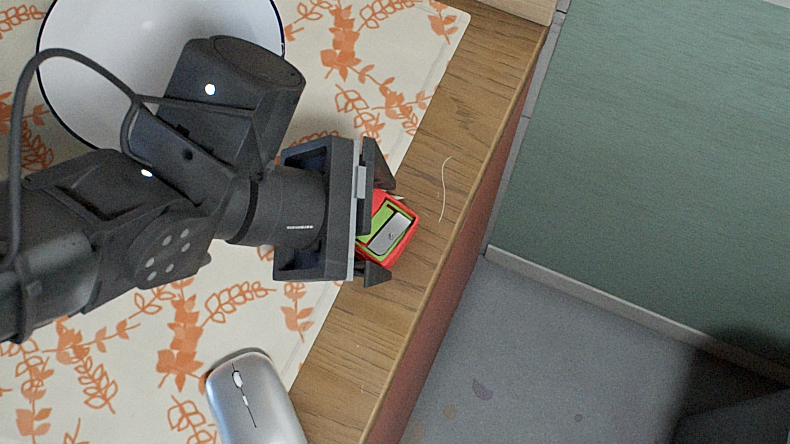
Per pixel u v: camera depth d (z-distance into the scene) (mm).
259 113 419
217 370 594
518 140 982
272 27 638
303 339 617
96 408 606
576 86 800
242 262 637
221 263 637
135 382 611
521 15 695
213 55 419
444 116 673
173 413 603
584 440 1453
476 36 695
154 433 599
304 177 508
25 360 618
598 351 1501
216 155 430
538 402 1475
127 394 608
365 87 682
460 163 660
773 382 1479
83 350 619
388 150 664
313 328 620
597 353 1499
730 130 760
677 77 714
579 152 938
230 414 577
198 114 428
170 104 420
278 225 491
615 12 664
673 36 663
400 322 621
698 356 1495
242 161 435
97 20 657
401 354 614
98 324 625
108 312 627
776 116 710
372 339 617
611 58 728
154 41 683
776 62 643
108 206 380
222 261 638
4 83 689
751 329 1281
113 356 617
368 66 688
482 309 1529
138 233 382
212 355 615
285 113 441
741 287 1128
